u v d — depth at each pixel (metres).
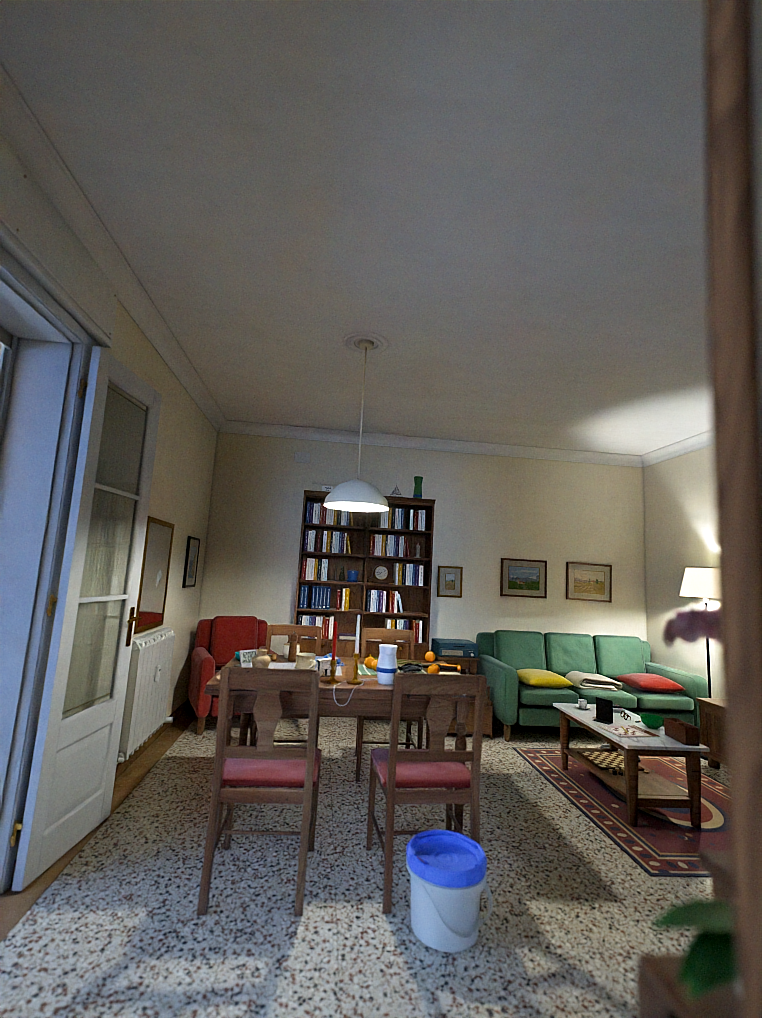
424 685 2.075
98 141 1.774
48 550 2.155
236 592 4.854
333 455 5.139
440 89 1.513
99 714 2.440
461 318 2.793
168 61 1.482
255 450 5.052
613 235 2.086
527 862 2.379
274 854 2.323
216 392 4.194
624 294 2.493
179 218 2.128
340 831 2.556
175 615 4.027
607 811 2.959
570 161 1.739
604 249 2.173
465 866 1.895
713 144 0.574
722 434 0.529
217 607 4.816
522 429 4.734
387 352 3.264
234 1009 1.520
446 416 4.475
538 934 1.906
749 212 0.568
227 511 4.942
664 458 5.180
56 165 1.873
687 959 0.583
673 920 0.593
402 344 3.140
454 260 2.294
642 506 5.467
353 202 1.976
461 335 2.985
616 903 2.122
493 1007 1.577
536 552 5.261
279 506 5.008
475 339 3.025
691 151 1.684
